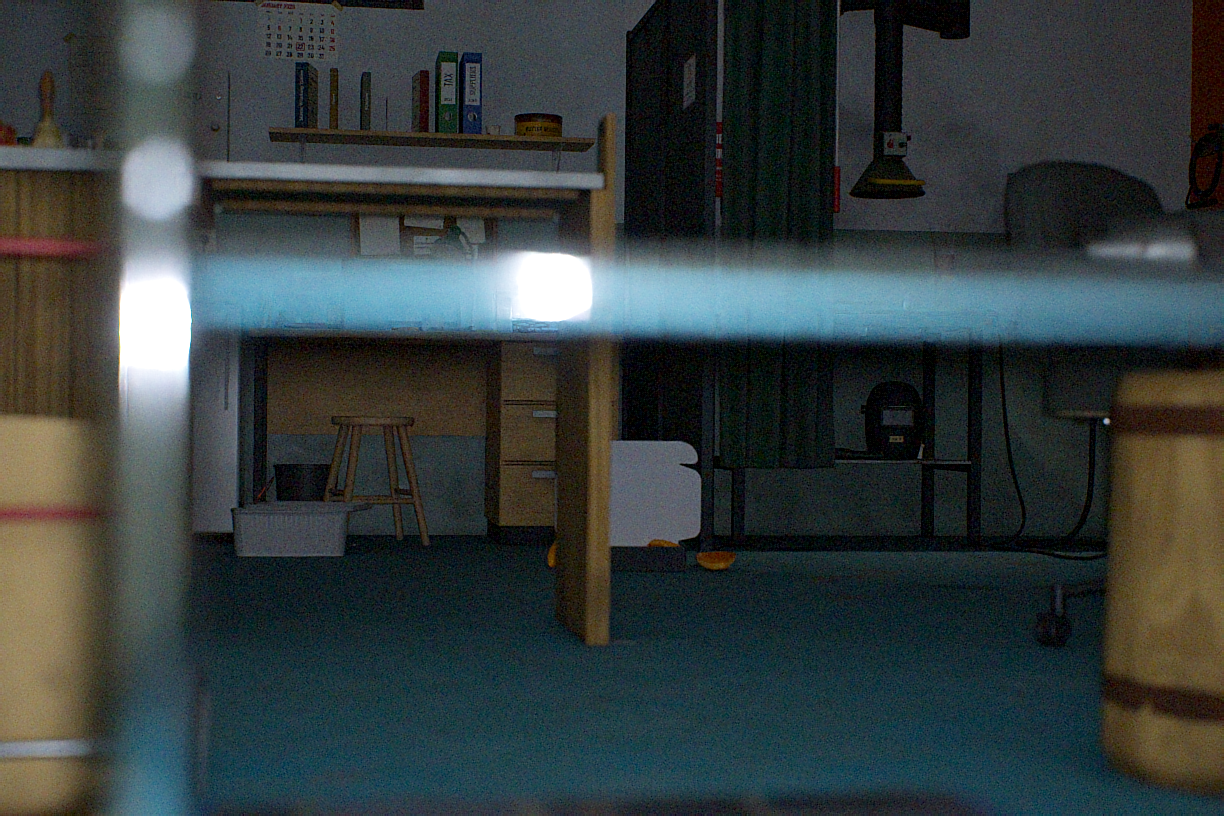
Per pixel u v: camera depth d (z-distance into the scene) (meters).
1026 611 4.677
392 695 3.156
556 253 7.479
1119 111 7.832
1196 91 7.834
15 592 2.114
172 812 0.575
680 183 6.444
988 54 7.747
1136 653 2.477
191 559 0.580
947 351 7.720
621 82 7.519
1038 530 7.777
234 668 3.472
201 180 3.784
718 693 3.219
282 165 3.766
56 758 2.119
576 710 3.016
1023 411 7.768
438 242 7.138
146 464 0.569
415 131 7.266
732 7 5.920
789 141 5.961
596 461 3.867
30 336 3.697
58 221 3.706
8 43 7.168
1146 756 2.449
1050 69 7.787
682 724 2.890
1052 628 3.929
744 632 4.141
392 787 2.379
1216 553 2.382
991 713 3.037
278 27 7.317
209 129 7.149
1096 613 4.651
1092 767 2.575
